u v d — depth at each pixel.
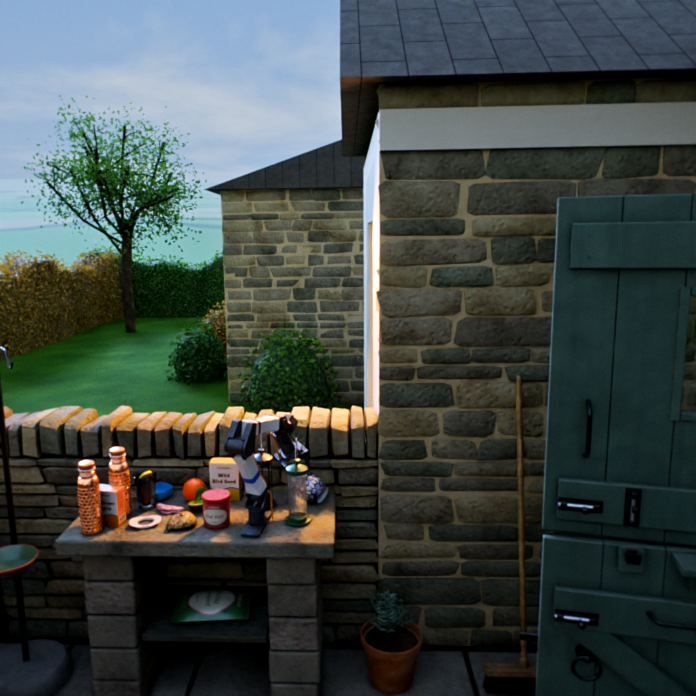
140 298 14.117
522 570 2.450
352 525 2.655
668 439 1.601
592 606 1.675
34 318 10.242
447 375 2.531
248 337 6.545
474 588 2.675
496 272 2.453
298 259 6.383
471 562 2.661
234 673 2.583
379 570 2.693
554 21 2.527
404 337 2.507
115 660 2.340
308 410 2.767
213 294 14.024
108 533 2.252
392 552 2.671
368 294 3.906
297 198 6.280
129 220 11.565
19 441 2.679
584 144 2.344
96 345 10.503
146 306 14.146
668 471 1.614
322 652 2.707
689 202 1.501
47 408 6.563
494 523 2.633
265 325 6.512
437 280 2.463
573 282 1.601
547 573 1.712
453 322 2.499
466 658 2.664
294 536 2.210
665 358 1.572
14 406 6.661
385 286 2.488
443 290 2.473
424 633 2.723
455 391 2.546
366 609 2.728
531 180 2.394
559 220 1.586
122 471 2.345
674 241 1.504
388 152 2.397
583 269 1.590
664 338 1.565
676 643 1.660
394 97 2.359
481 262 2.455
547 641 1.744
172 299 14.080
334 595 2.716
